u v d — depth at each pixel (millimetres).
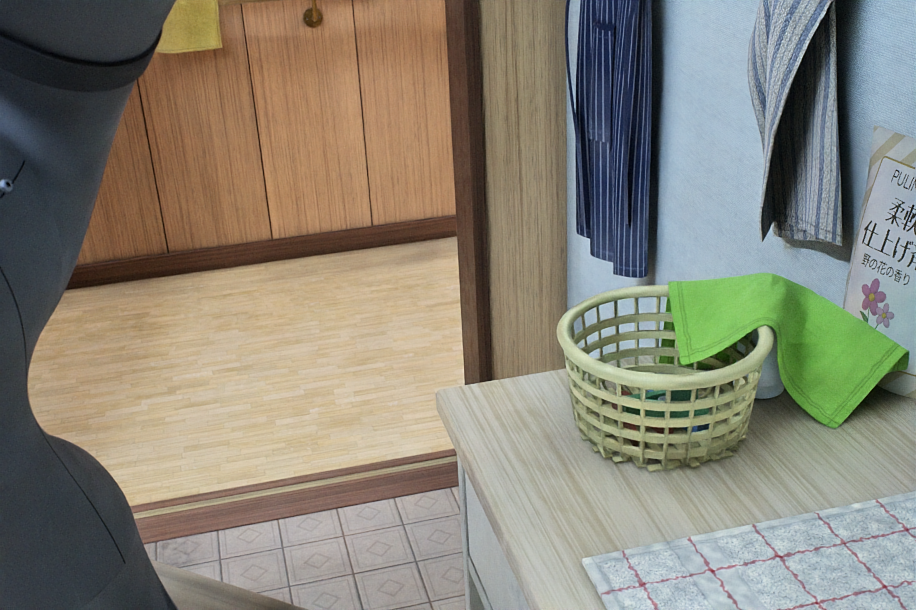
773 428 860
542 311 2157
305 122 3274
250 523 2182
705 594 682
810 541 725
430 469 2327
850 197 1142
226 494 2277
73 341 2976
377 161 3382
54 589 579
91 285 3310
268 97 3215
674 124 1542
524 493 796
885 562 702
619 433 807
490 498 794
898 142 880
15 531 546
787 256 1289
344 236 3446
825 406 867
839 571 696
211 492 2286
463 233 2117
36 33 468
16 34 472
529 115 1976
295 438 2470
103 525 608
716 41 1381
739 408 801
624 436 806
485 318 2117
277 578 2028
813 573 695
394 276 3274
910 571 692
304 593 1986
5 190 508
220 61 3138
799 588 683
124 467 2395
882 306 889
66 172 553
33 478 547
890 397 894
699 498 781
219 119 3207
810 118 1148
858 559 706
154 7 483
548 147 2012
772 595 678
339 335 2932
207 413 2590
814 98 1129
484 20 1882
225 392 2678
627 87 1517
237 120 3221
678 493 787
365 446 2426
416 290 3174
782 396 903
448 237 3539
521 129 1983
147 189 3241
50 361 2874
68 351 2922
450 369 2730
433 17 3236
